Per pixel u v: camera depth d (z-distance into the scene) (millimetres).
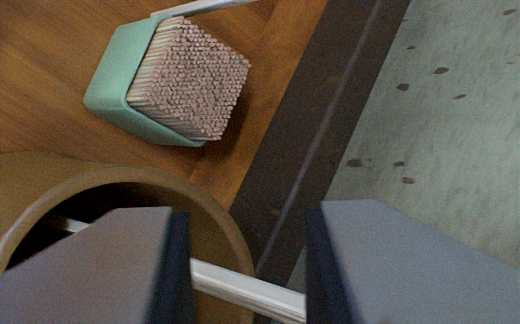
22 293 58
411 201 284
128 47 334
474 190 263
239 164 362
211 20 399
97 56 358
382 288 58
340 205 76
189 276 76
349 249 65
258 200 329
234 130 383
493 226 249
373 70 341
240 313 253
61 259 64
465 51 306
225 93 330
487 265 61
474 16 313
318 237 71
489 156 266
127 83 316
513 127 265
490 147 268
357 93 335
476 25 309
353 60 333
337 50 345
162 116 320
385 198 296
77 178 228
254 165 347
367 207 76
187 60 318
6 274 62
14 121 334
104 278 61
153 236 69
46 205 223
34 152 307
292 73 369
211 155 388
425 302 55
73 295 58
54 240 318
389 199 294
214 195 364
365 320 53
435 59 318
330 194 323
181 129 335
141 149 376
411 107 313
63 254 66
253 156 356
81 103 354
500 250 242
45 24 341
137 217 74
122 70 326
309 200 319
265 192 328
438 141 290
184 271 70
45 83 343
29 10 336
